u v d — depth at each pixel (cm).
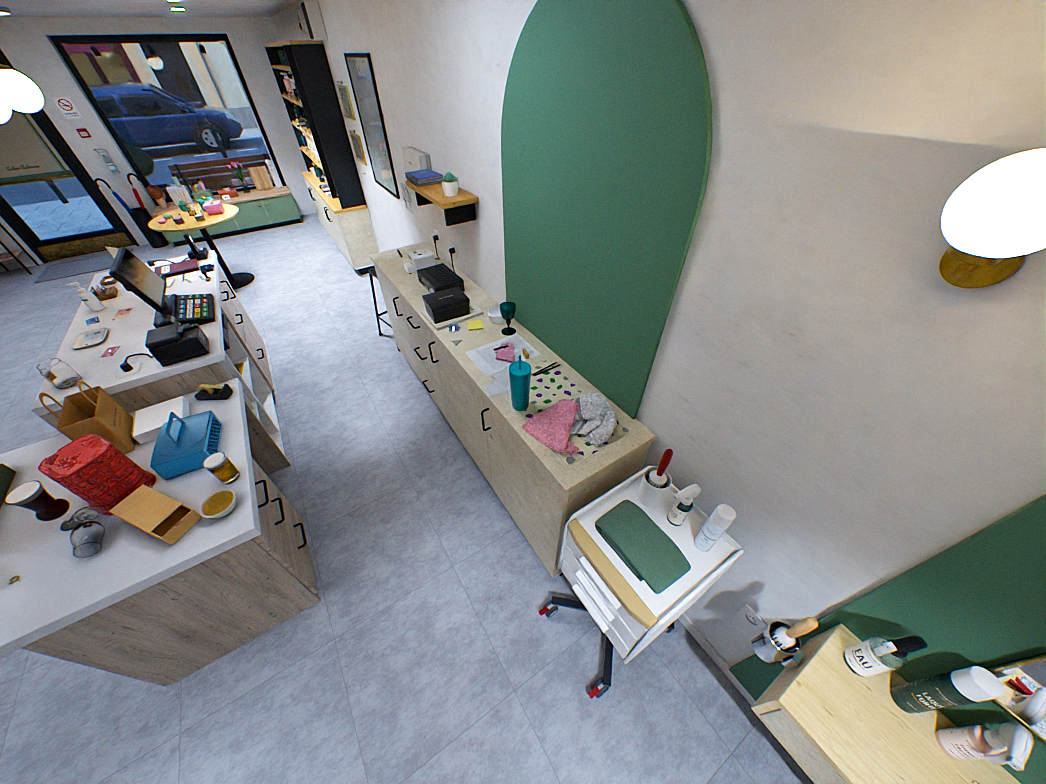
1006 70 49.2
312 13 282.8
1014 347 57.6
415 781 135.1
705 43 77.5
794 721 85.9
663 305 110.1
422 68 183.7
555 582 184.6
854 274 71.0
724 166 83.4
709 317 100.9
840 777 80.4
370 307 383.8
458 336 186.6
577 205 125.0
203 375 180.7
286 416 271.4
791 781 133.4
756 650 104.6
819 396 84.6
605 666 150.0
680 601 101.3
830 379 81.4
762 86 72.1
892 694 87.5
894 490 78.9
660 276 107.1
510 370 135.5
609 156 106.5
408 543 200.4
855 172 65.5
